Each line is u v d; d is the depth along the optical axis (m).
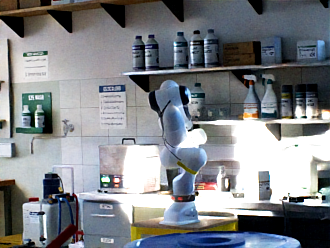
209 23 5.671
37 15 6.595
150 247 3.532
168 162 4.739
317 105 5.101
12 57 6.771
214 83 5.657
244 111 5.360
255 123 5.248
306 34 5.258
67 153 6.451
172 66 5.860
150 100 4.649
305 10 5.256
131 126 6.081
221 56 5.625
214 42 5.475
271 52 5.219
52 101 6.532
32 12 6.372
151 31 5.955
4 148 6.801
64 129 6.355
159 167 5.470
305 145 5.246
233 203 4.857
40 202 5.956
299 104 5.155
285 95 5.186
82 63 6.340
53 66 6.514
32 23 6.629
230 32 5.578
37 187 6.657
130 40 6.067
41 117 6.525
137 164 5.345
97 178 6.284
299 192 5.138
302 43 5.079
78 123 6.376
